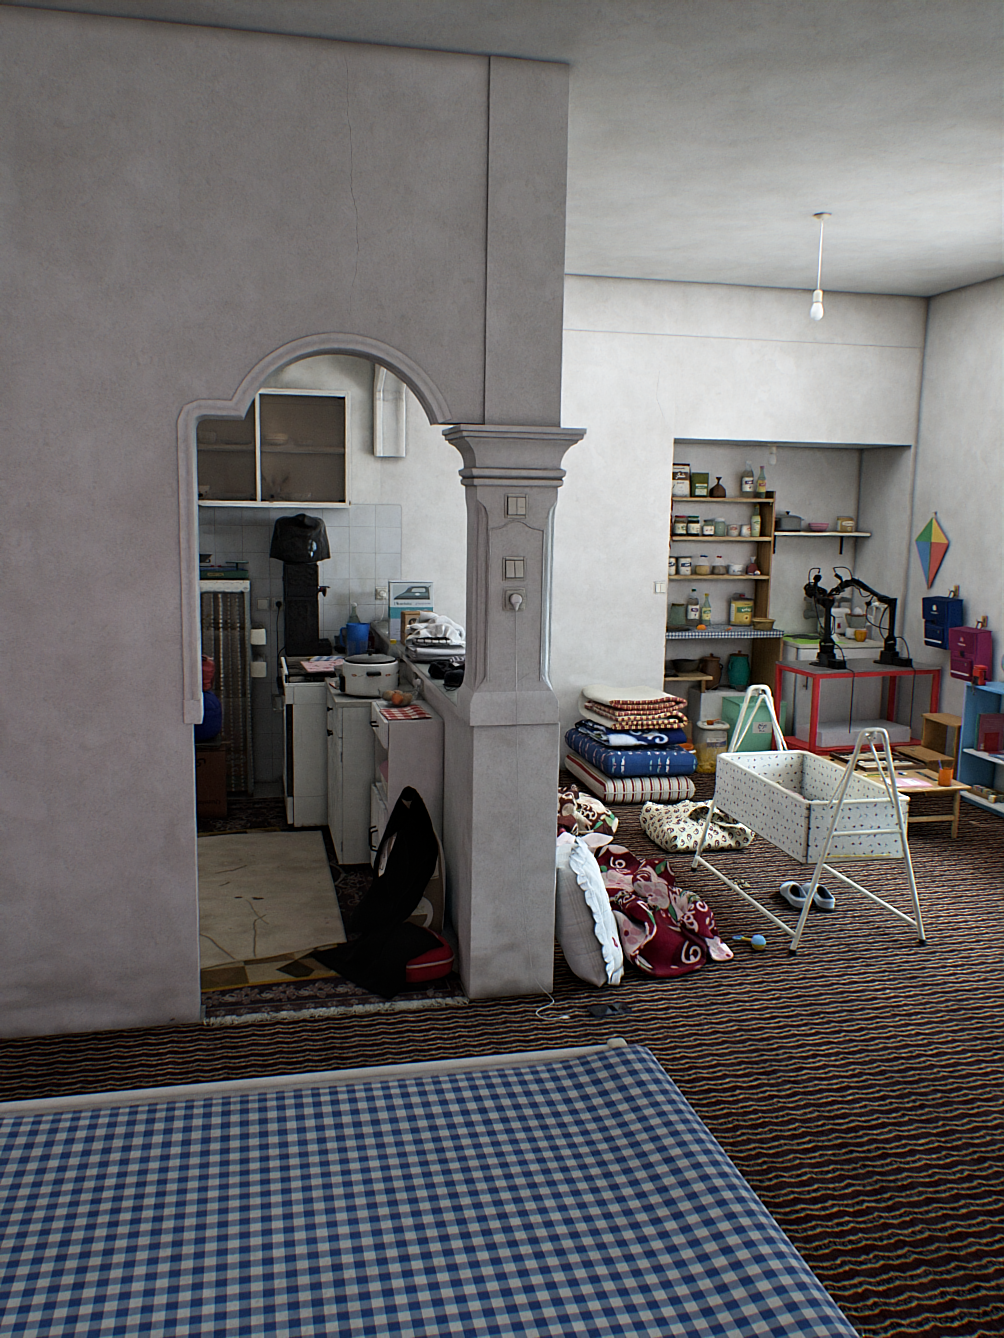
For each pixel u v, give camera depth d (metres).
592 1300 1.179
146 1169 1.394
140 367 3.496
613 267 6.798
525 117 3.625
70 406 3.469
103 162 3.384
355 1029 3.831
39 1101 1.542
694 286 7.223
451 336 3.692
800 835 4.580
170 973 3.813
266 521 6.853
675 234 5.929
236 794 6.795
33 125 3.327
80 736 3.627
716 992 4.168
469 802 4.010
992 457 6.971
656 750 6.766
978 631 6.956
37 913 3.684
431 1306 1.167
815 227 5.727
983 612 7.081
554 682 7.432
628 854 5.195
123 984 3.783
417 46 3.510
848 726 7.585
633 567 7.430
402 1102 1.560
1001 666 6.596
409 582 6.229
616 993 4.145
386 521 7.015
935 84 3.753
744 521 8.250
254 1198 1.341
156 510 3.572
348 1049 3.692
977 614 7.140
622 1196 1.353
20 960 3.695
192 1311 1.154
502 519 3.825
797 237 5.949
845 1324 1.134
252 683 6.986
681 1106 1.530
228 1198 1.340
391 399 6.870
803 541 8.380
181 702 3.682
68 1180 1.369
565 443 3.784
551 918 4.094
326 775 6.042
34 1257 1.231
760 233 5.875
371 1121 1.511
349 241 3.576
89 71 3.338
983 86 3.764
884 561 8.095
